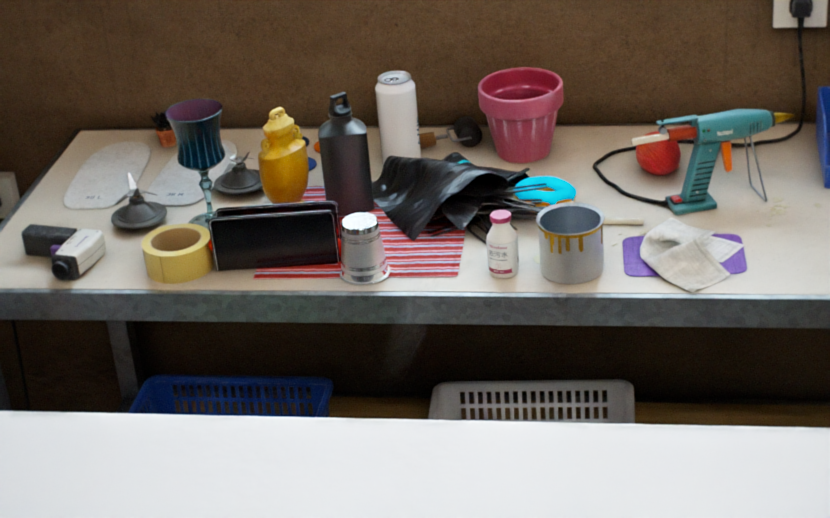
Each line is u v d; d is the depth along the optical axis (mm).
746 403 3019
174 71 2895
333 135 2491
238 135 2873
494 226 2320
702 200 2492
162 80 2908
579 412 3008
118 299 2403
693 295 2266
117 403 3286
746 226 2432
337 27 2808
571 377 3096
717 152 2455
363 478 212
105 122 2967
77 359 3245
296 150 2526
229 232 2388
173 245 2476
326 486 212
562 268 2308
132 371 3165
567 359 3077
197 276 2415
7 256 2527
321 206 2436
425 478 211
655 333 3021
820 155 2594
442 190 2478
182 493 213
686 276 2301
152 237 2443
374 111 2877
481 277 2356
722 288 2276
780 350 3000
